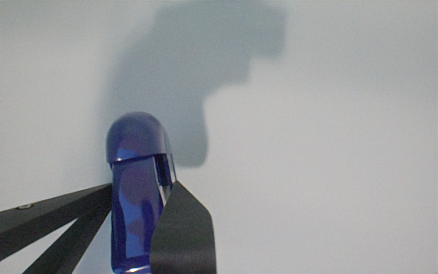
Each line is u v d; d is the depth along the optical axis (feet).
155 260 0.212
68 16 0.899
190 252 0.214
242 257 0.739
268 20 0.824
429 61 0.758
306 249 0.725
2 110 0.877
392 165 0.731
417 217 0.707
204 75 0.821
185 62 0.833
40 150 0.844
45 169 0.834
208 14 0.847
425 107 0.742
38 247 0.803
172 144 0.803
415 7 0.782
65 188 0.819
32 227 0.273
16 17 0.920
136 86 0.840
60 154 0.835
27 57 0.894
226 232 0.752
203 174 0.781
